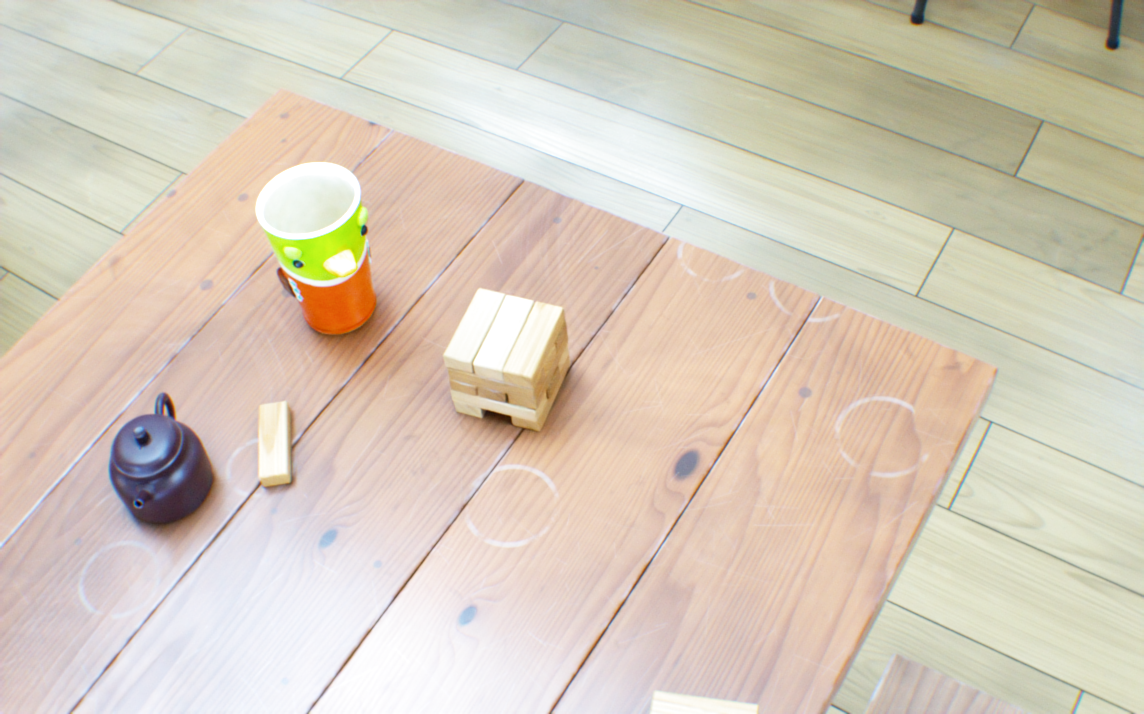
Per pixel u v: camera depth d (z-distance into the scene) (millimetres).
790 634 929
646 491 1015
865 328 1101
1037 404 1943
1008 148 2299
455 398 1058
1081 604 1727
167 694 929
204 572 994
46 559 1009
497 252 1185
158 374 1126
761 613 941
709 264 1158
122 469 988
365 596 972
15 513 1039
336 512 1021
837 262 2151
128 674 941
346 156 1282
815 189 2261
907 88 2417
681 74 2480
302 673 935
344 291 1089
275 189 1067
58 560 1008
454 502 1020
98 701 927
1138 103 2361
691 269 1156
